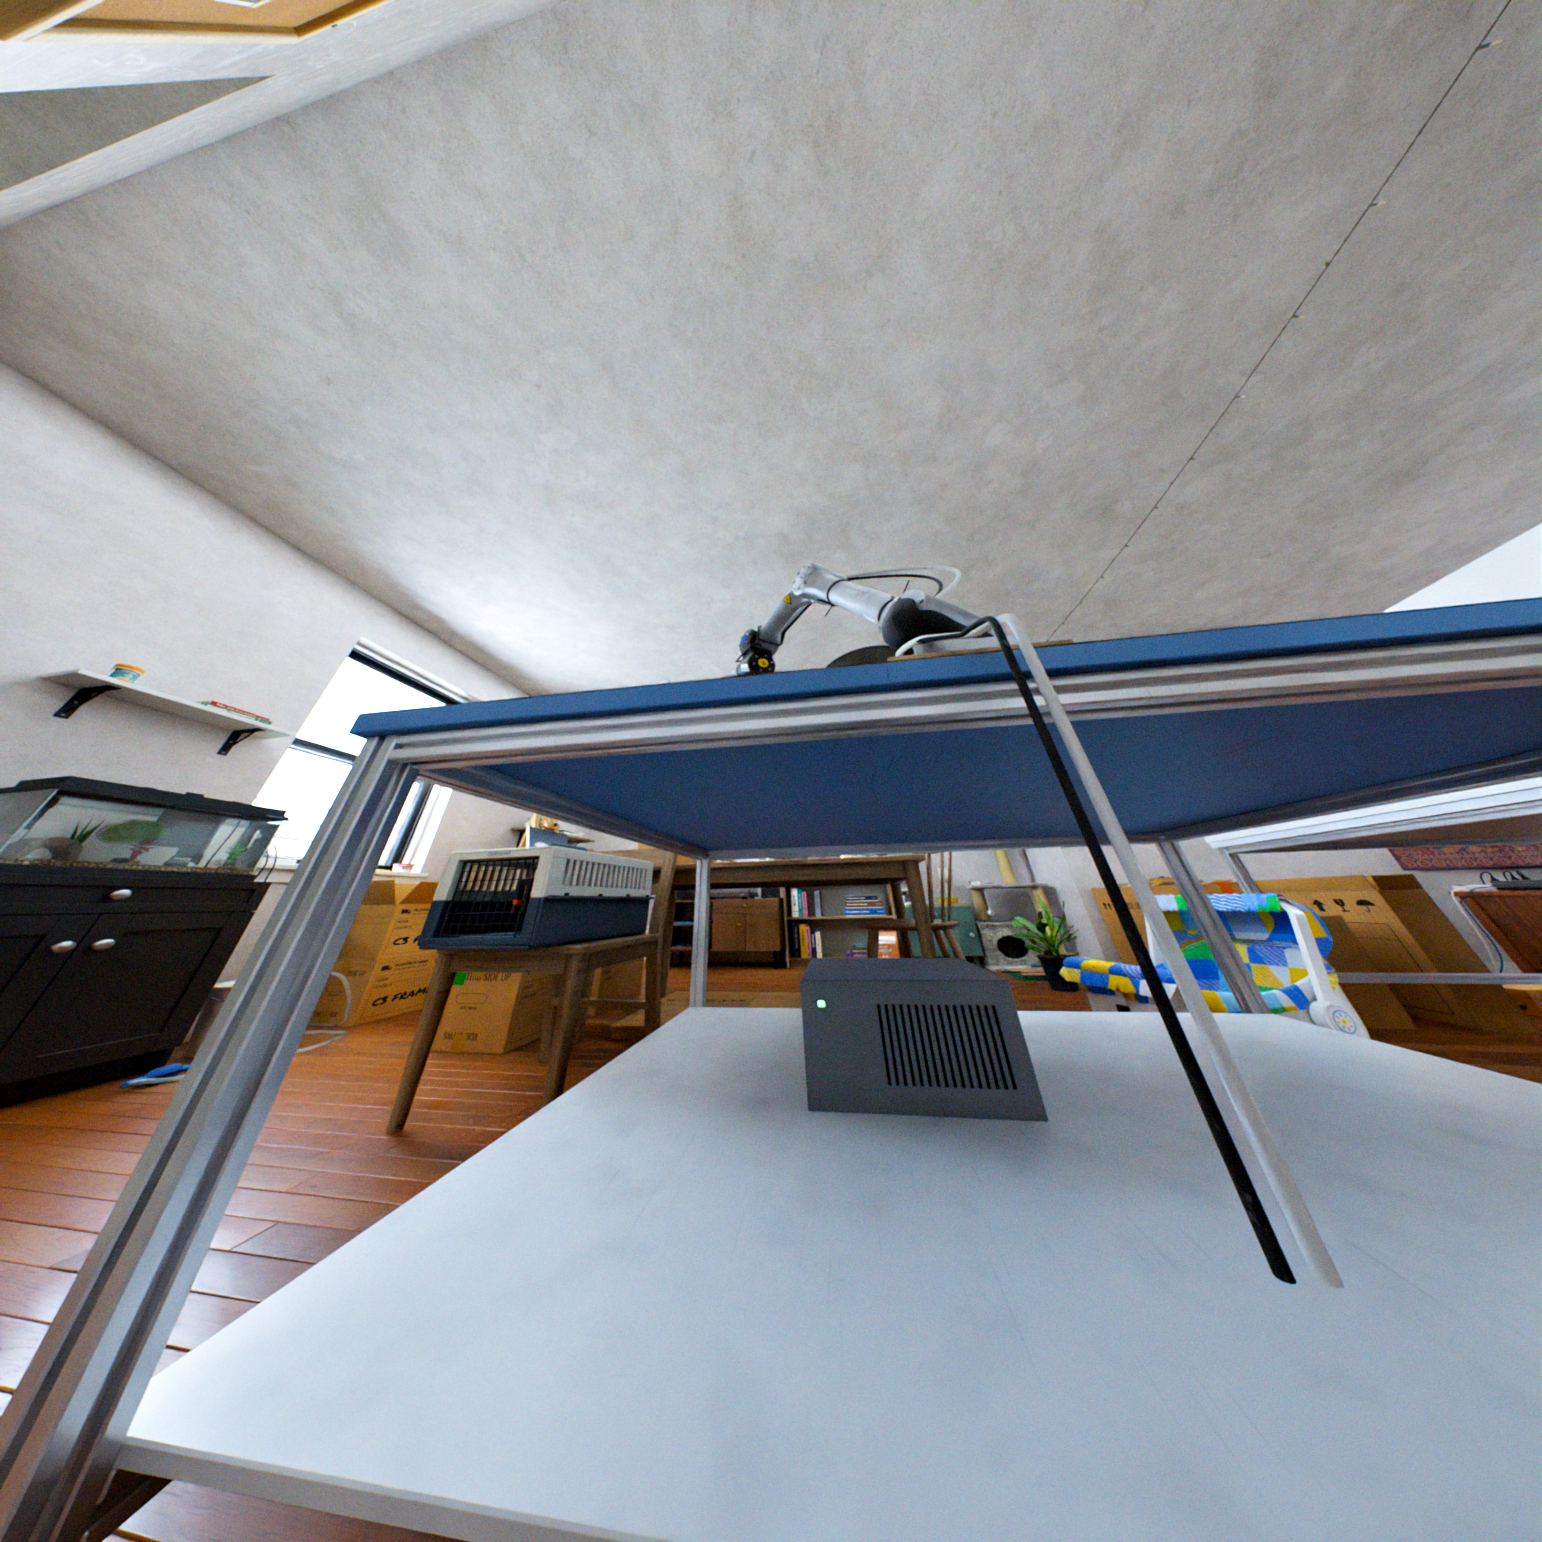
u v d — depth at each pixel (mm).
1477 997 1348
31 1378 205
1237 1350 243
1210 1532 174
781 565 2217
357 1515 190
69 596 1399
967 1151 440
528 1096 1008
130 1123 921
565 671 3166
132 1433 215
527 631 2699
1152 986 181
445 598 2398
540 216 1081
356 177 1018
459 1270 309
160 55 449
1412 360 1417
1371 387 1490
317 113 935
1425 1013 1441
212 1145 252
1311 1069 622
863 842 1191
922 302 1253
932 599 402
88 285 1182
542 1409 222
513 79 902
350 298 1218
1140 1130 471
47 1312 482
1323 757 524
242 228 1090
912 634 404
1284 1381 227
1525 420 1607
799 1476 194
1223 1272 293
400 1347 255
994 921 2929
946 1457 199
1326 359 1409
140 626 1538
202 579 1710
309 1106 982
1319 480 1824
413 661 2547
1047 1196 371
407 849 2489
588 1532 178
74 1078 1111
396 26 623
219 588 1756
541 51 873
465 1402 226
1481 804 937
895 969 678
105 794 1188
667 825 872
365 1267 313
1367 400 1530
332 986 1763
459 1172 424
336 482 1738
